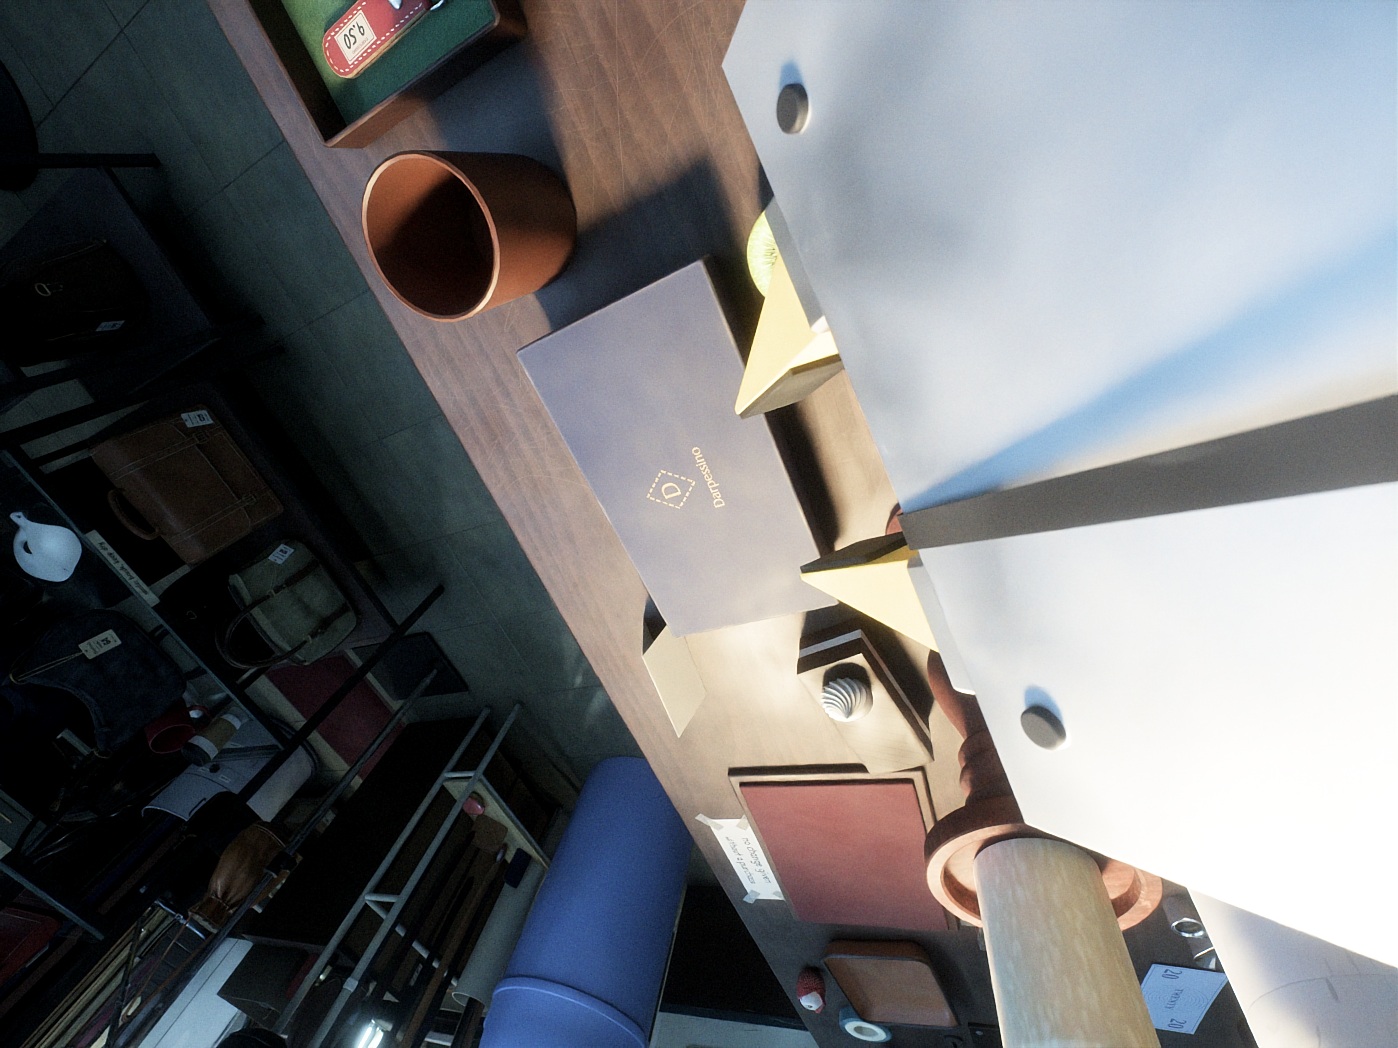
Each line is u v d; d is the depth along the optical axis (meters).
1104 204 0.053
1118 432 0.058
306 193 1.317
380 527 1.819
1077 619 0.070
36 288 1.194
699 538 0.376
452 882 1.905
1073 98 0.052
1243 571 0.052
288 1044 1.449
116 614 1.171
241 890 1.441
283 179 1.312
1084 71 0.050
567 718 2.092
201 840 1.163
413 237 0.301
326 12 0.306
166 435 1.303
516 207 0.274
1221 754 0.060
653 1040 2.042
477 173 0.257
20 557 1.096
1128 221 0.051
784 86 0.082
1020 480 0.071
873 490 0.378
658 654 0.457
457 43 0.300
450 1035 1.877
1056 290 0.059
